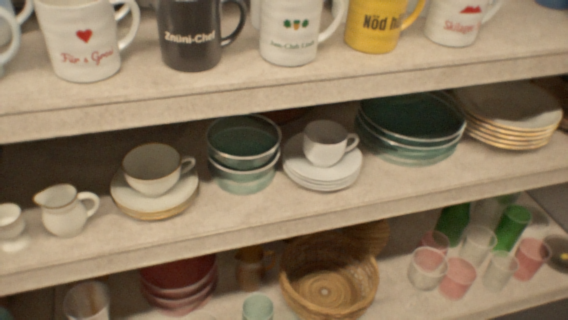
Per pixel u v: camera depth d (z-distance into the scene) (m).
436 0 0.688
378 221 1.245
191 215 0.765
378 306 1.108
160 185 0.722
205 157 0.876
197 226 0.748
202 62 0.599
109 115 0.568
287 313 1.079
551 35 0.767
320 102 0.646
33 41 0.644
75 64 0.552
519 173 0.903
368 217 0.835
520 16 0.819
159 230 0.737
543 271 1.218
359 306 0.992
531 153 0.949
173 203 0.739
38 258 0.684
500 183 0.899
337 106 1.033
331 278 1.151
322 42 0.697
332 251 1.223
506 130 0.884
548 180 0.938
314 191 0.826
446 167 0.898
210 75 0.607
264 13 0.602
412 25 0.763
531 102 0.969
